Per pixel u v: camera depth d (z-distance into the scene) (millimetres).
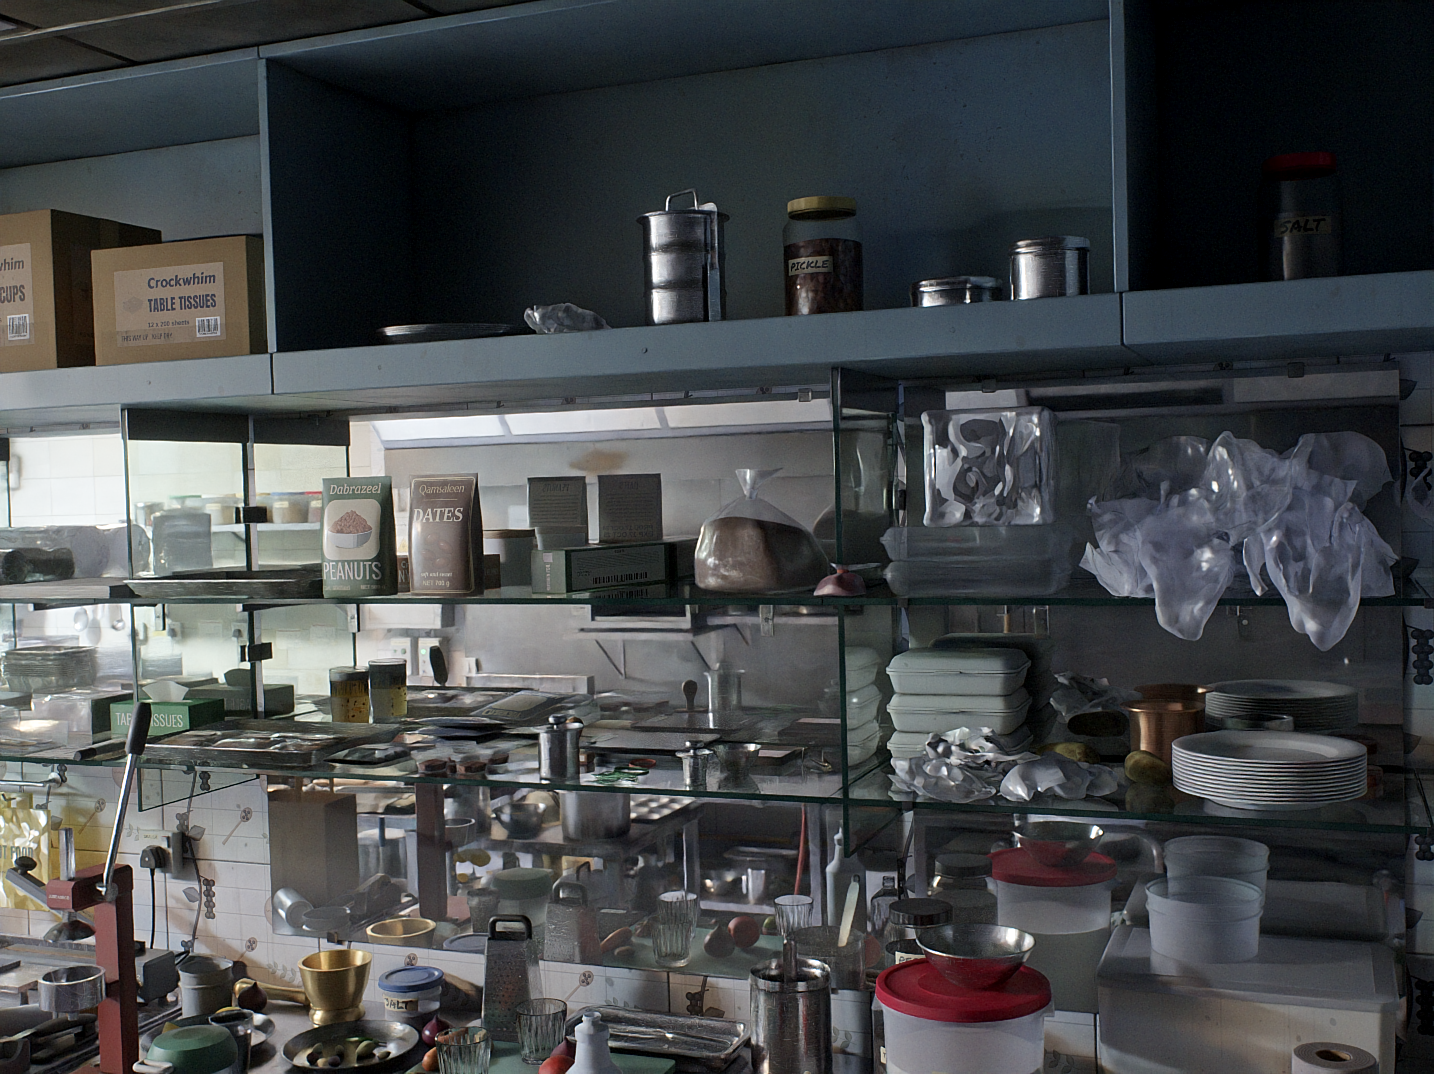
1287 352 2268
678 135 2741
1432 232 2301
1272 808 2059
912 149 2586
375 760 2559
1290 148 2369
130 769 2620
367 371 2499
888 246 2608
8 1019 2837
